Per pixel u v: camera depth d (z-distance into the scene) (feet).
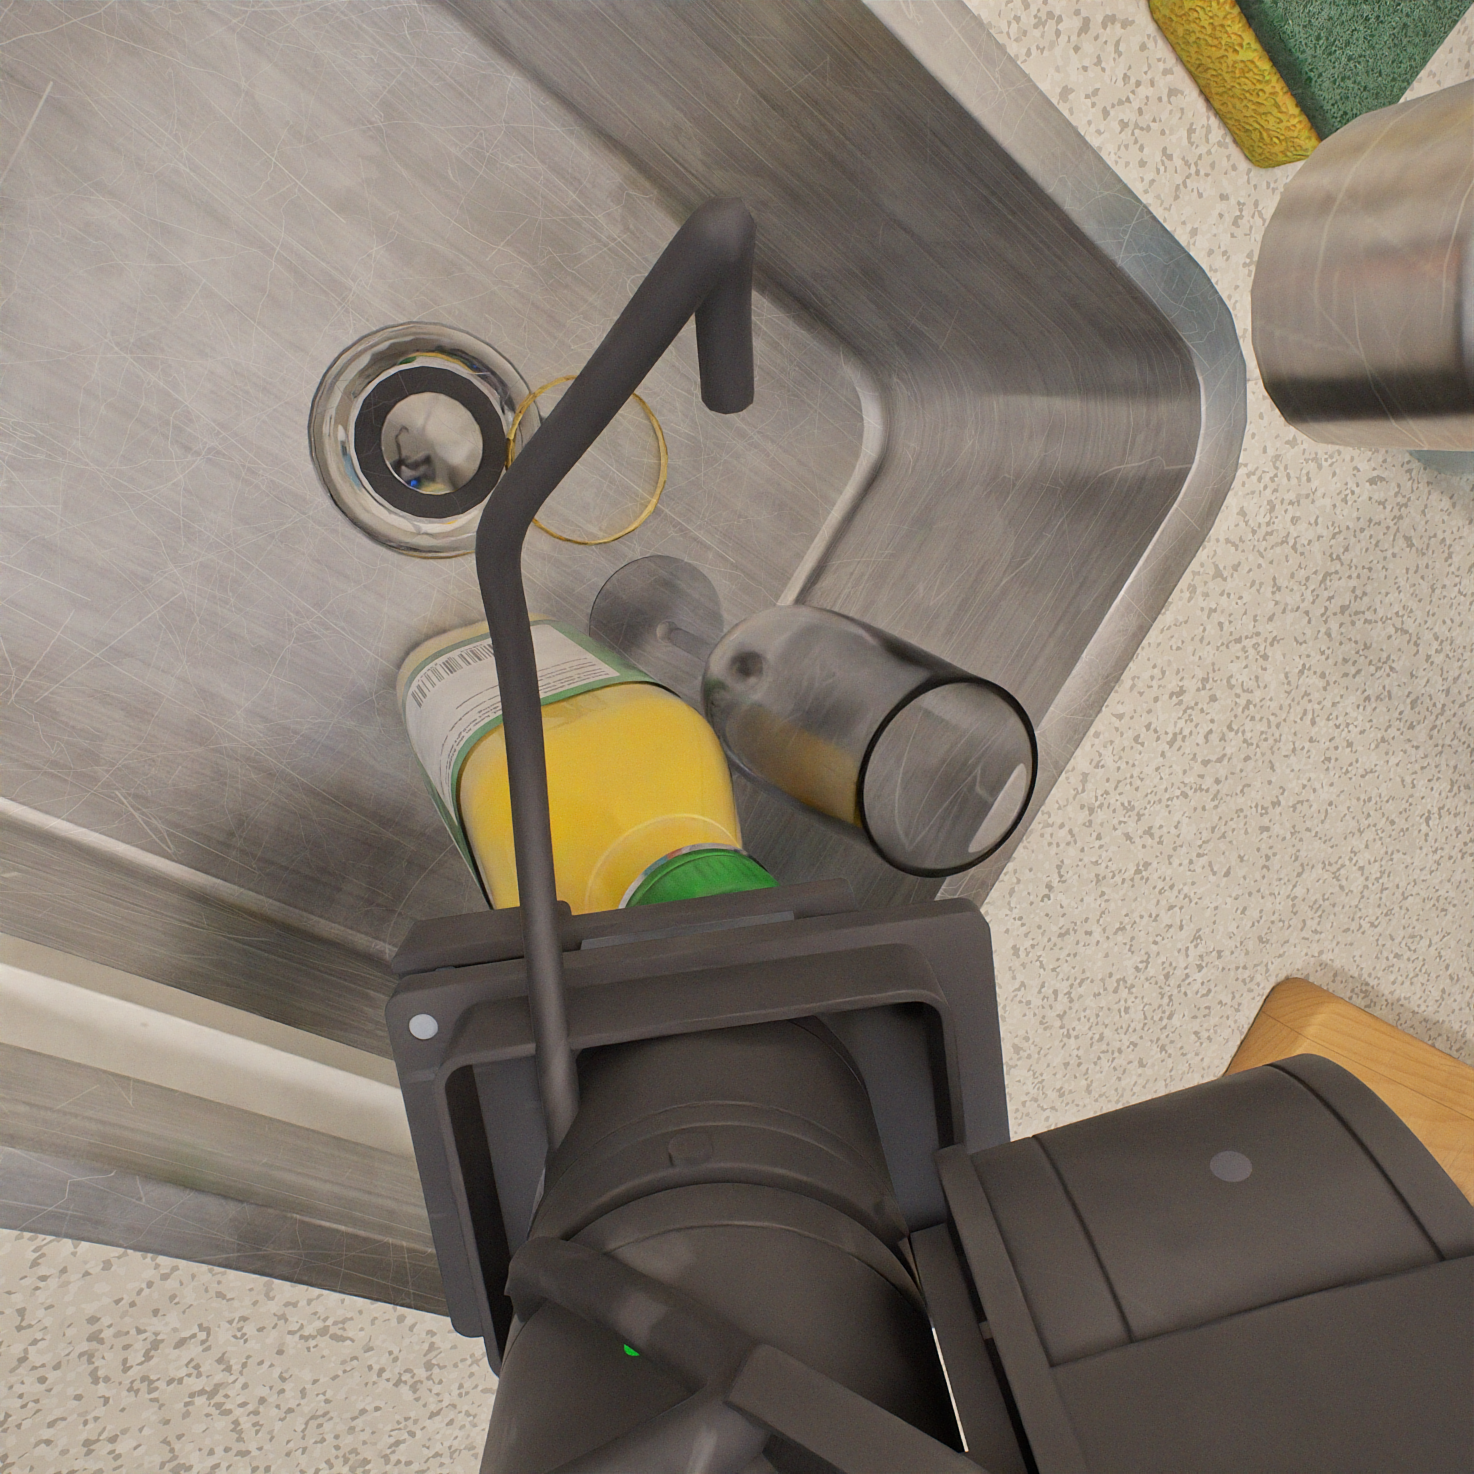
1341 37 0.977
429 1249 1.044
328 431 1.336
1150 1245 0.387
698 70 1.128
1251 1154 0.404
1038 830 1.209
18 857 1.251
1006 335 1.303
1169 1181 0.404
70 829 1.338
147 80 1.197
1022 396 1.363
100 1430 0.969
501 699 0.585
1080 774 1.212
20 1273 0.910
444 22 1.282
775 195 1.279
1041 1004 1.273
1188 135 1.066
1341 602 1.299
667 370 1.479
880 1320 0.442
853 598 1.523
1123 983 1.316
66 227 1.199
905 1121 0.693
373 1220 1.035
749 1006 0.614
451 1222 0.696
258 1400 1.017
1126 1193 0.405
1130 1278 0.381
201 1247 0.957
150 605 1.313
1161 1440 0.333
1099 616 1.177
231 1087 1.064
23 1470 0.953
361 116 1.275
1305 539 1.253
